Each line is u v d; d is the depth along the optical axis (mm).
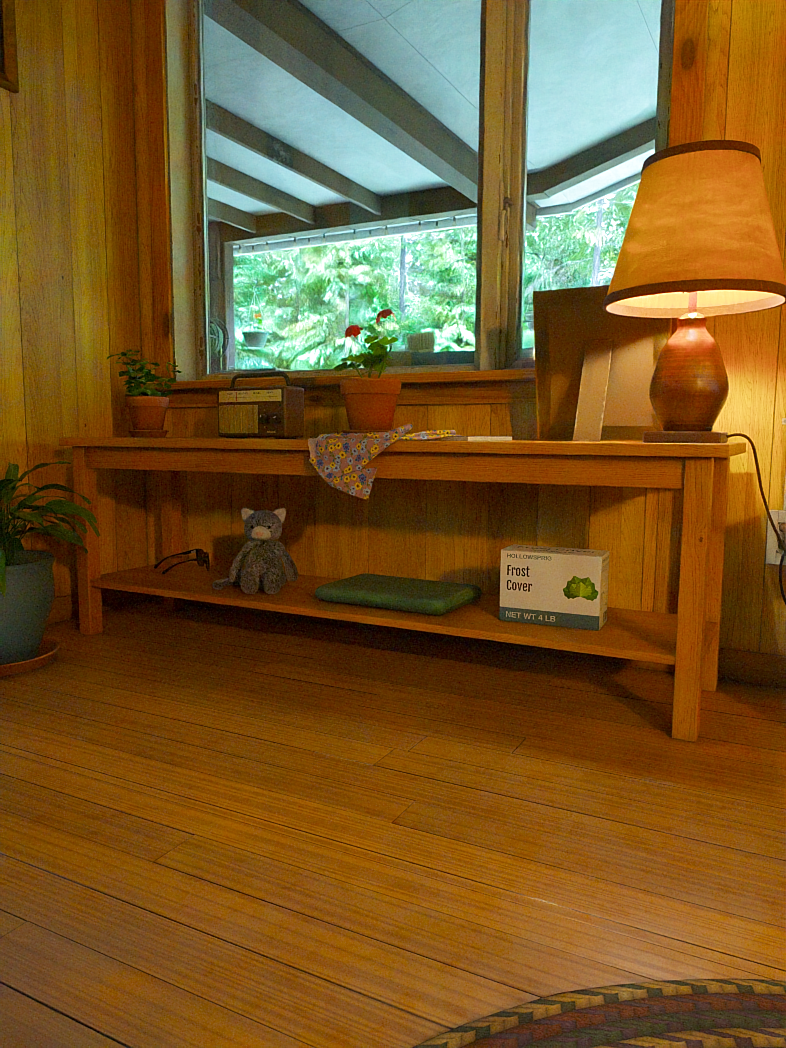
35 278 2261
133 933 909
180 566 2451
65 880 1015
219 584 2087
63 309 2351
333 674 1887
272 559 2095
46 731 1518
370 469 1725
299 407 2064
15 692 1744
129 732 1517
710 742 1484
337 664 1969
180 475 2607
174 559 2512
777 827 1163
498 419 2070
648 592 1933
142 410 2207
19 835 1126
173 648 2109
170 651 2079
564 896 986
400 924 927
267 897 979
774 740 1495
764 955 876
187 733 1513
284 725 1556
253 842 1112
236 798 1245
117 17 2462
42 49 2236
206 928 917
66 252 2348
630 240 1463
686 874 1036
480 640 2145
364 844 1108
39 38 2226
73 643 2151
